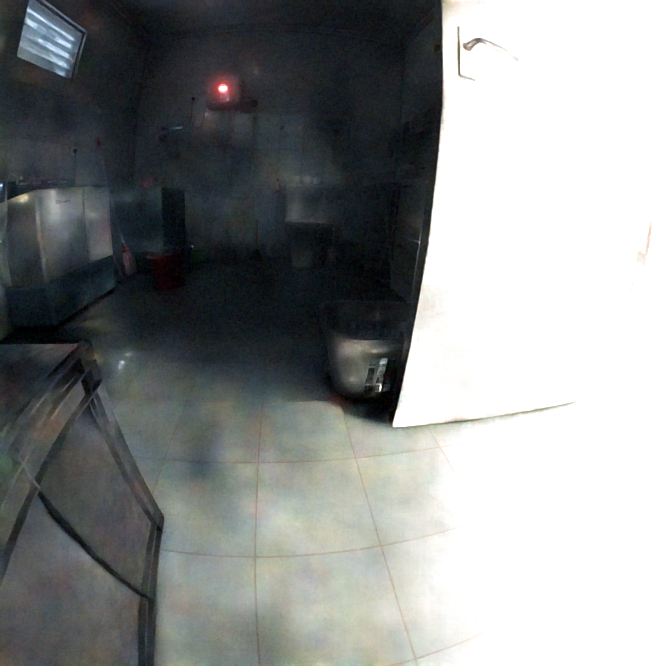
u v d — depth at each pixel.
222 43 2.053
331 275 2.538
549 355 0.791
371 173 2.943
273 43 2.157
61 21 0.593
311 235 2.499
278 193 2.894
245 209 2.906
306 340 1.322
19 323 1.073
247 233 3.015
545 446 0.726
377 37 2.215
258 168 2.750
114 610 0.194
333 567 0.437
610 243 0.654
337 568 0.435
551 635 0.221
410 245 1.642
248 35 2.061
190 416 0.789
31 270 0.991
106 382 0.867
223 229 2.952
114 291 1.829
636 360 1.319
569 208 0.597
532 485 0.596
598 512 0.460
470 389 0.792
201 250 2.881
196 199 2.766
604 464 0.609
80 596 0.149
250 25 1.969
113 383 0.870
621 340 1.383
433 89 1.954
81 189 1.232
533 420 0.846
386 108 2.648
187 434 0.720
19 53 0.464
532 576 0.365
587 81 0.428
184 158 2.558
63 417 0.241
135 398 0.820
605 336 0.809
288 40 2.164
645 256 4.066
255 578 0.400
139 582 0.297
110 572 0.233
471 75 0.445
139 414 0.757
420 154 2.368
